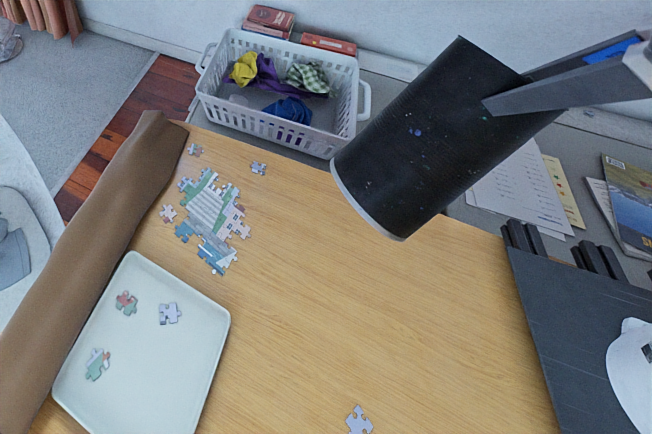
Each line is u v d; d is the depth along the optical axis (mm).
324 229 686
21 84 1995
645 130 1209
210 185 758
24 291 851
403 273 627
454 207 995
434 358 541
